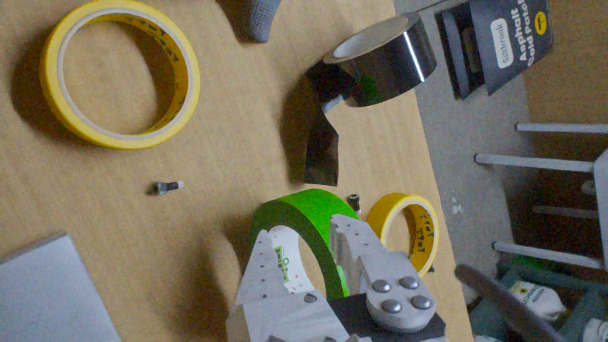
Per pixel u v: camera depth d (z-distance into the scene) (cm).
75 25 26.0
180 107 30.4
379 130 45.6
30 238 27.4
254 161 36.8
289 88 38.5
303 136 39.7
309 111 40.0
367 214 45.3
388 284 14.9
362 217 44.9
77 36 28.3
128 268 31.1
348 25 42.2
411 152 48.9
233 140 35.5
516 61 187.0
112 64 29.7
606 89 212.9
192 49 30.5
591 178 236.2
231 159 35.5
